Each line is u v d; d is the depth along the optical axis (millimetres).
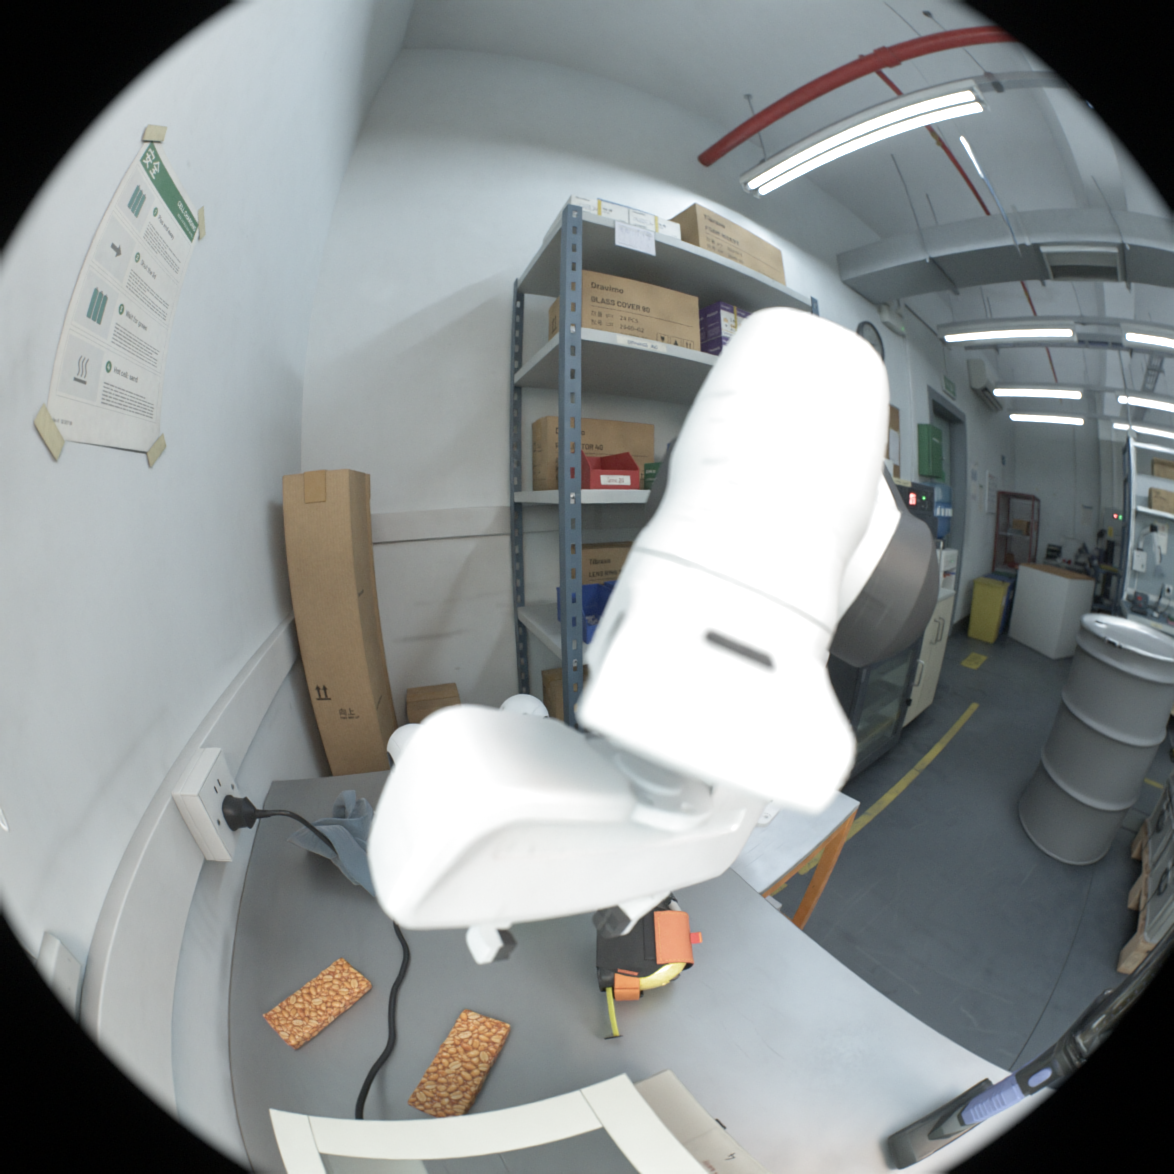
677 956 256
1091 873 482
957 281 1322
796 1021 202
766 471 128
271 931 250
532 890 124
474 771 107
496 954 136
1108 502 2652
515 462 1240
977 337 1939
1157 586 1026
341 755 798
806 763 79
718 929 329
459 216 981
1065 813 713
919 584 181
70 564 137
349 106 492
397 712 1206
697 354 905
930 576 184
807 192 1579
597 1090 112
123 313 144
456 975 268
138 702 219
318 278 851
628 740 86
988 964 474
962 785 1330
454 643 1255
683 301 955
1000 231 812
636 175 1182
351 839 371
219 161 169
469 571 1239
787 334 133
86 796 107
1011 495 3819
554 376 1064
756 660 105
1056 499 3687
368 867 361
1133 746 486
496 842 110
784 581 124
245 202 292
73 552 141
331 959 247
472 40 640
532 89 897
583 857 133
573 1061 188
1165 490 822
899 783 1474
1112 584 2695
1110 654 661
